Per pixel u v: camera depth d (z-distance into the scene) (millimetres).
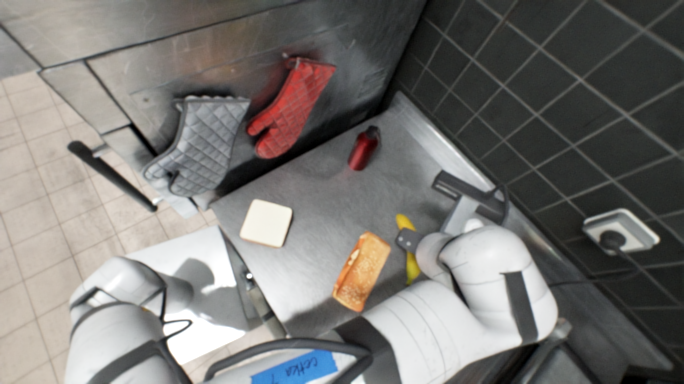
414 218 782
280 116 589
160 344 259
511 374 522
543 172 654
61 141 1633
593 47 478
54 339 1223
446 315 199
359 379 171
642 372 703
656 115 458
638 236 538
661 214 517
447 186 434
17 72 289
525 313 213
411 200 807
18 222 1405
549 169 639
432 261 348
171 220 1535
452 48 682
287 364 178
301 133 780
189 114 437
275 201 735
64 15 277
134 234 1471
